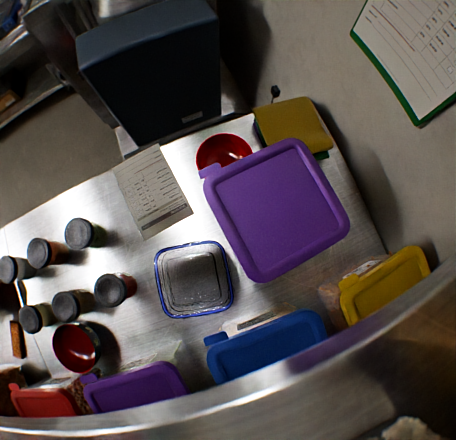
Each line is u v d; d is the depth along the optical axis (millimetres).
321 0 397
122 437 107
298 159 414
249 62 950
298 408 111
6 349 529
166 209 595
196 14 556
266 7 604
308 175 410
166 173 608
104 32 551
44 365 528
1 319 544
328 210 401
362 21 319
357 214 595
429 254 439
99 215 593
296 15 508
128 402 350
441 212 373
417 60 265
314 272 574
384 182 518
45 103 1644
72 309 457
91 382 357
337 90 535
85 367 500
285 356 366
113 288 466
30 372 522
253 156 411
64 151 1573
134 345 546
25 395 338
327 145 557
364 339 119
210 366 361
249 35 816
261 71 888
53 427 112
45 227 587
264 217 399
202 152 578
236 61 1084
